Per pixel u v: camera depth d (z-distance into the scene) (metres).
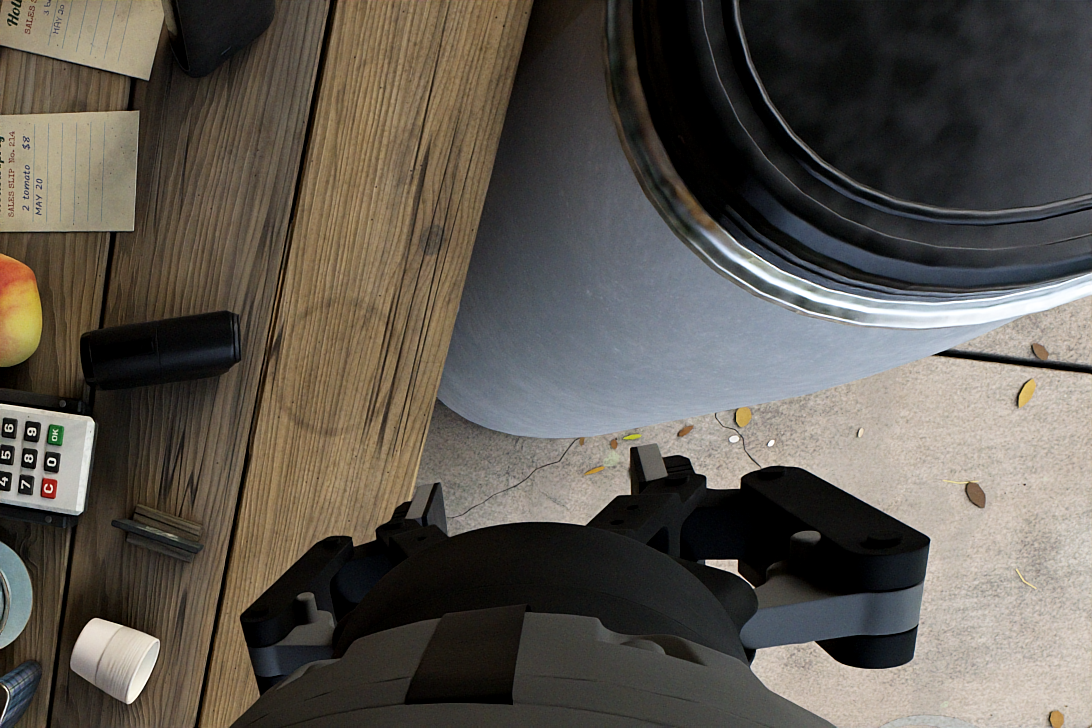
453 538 0.149
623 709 0.069
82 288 0.660
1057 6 0.444
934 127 0.467
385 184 0.602
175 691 0.731
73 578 0.722
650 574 0.127
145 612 0.718
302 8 0.585
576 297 0.666
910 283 0.484
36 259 0.661
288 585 0.222
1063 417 1.241
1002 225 0.472
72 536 0.722
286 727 0.084
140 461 0.686
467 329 0.915
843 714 1.401
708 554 0.199
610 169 0.558
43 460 0.640
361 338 0.630
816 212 0.477
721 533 0.195
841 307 0.520
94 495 0.700
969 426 1.266
